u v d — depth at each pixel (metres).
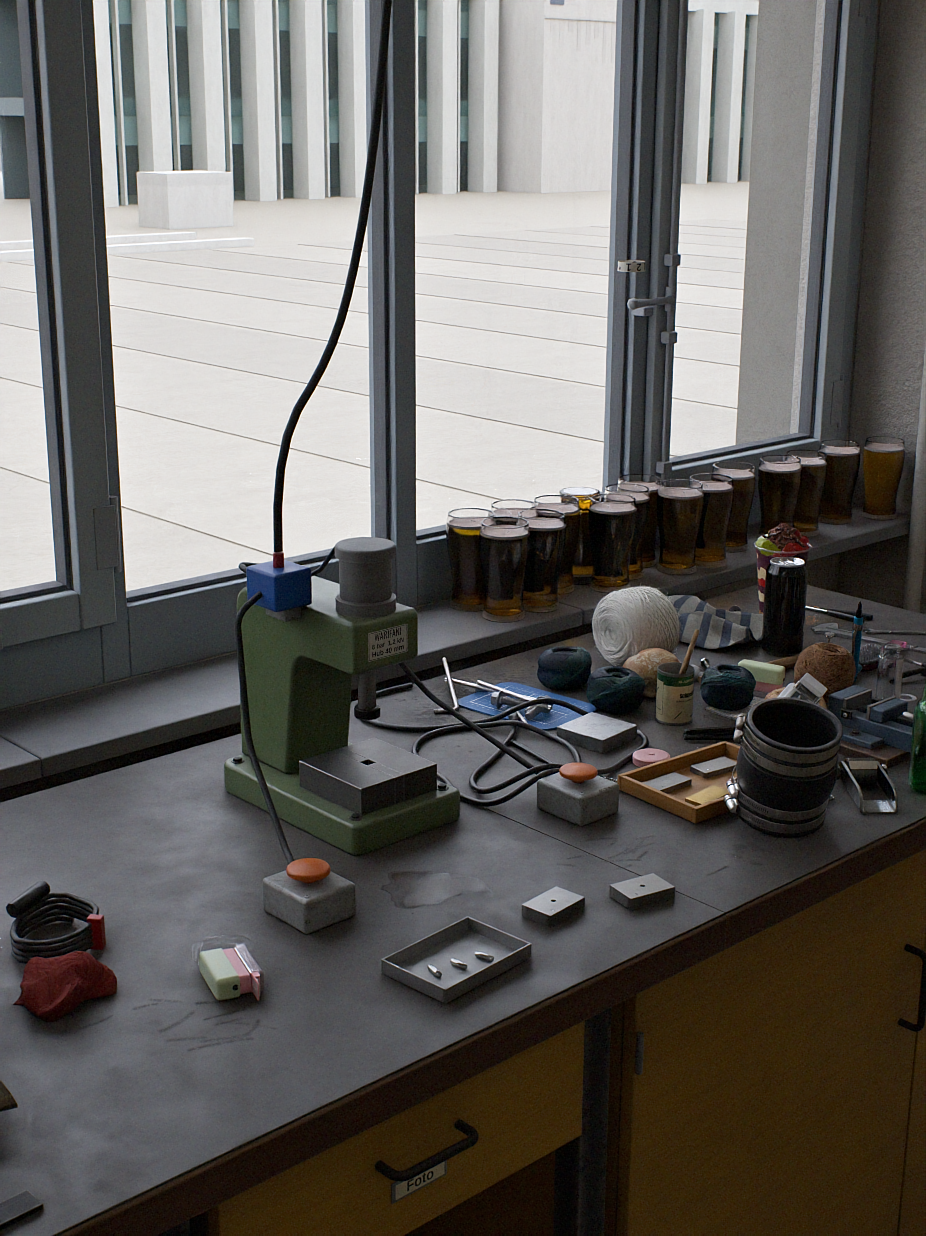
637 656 2.501
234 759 2.143
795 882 1.918
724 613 2.806
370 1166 1.563
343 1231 1.557
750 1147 2.051
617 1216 1.918
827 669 2.450
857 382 3.553
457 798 2.059
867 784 2.171
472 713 2.437
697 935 1.805
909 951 2.197
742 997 1.965
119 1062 1.544
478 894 1.877
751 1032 1.995
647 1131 1.893
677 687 2.375
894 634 2.814
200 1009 1.636
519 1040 1.639
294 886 1.804
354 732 2.361
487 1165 1.680
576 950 1.754
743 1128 2.030
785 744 2.091
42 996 1.615
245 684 1.976
